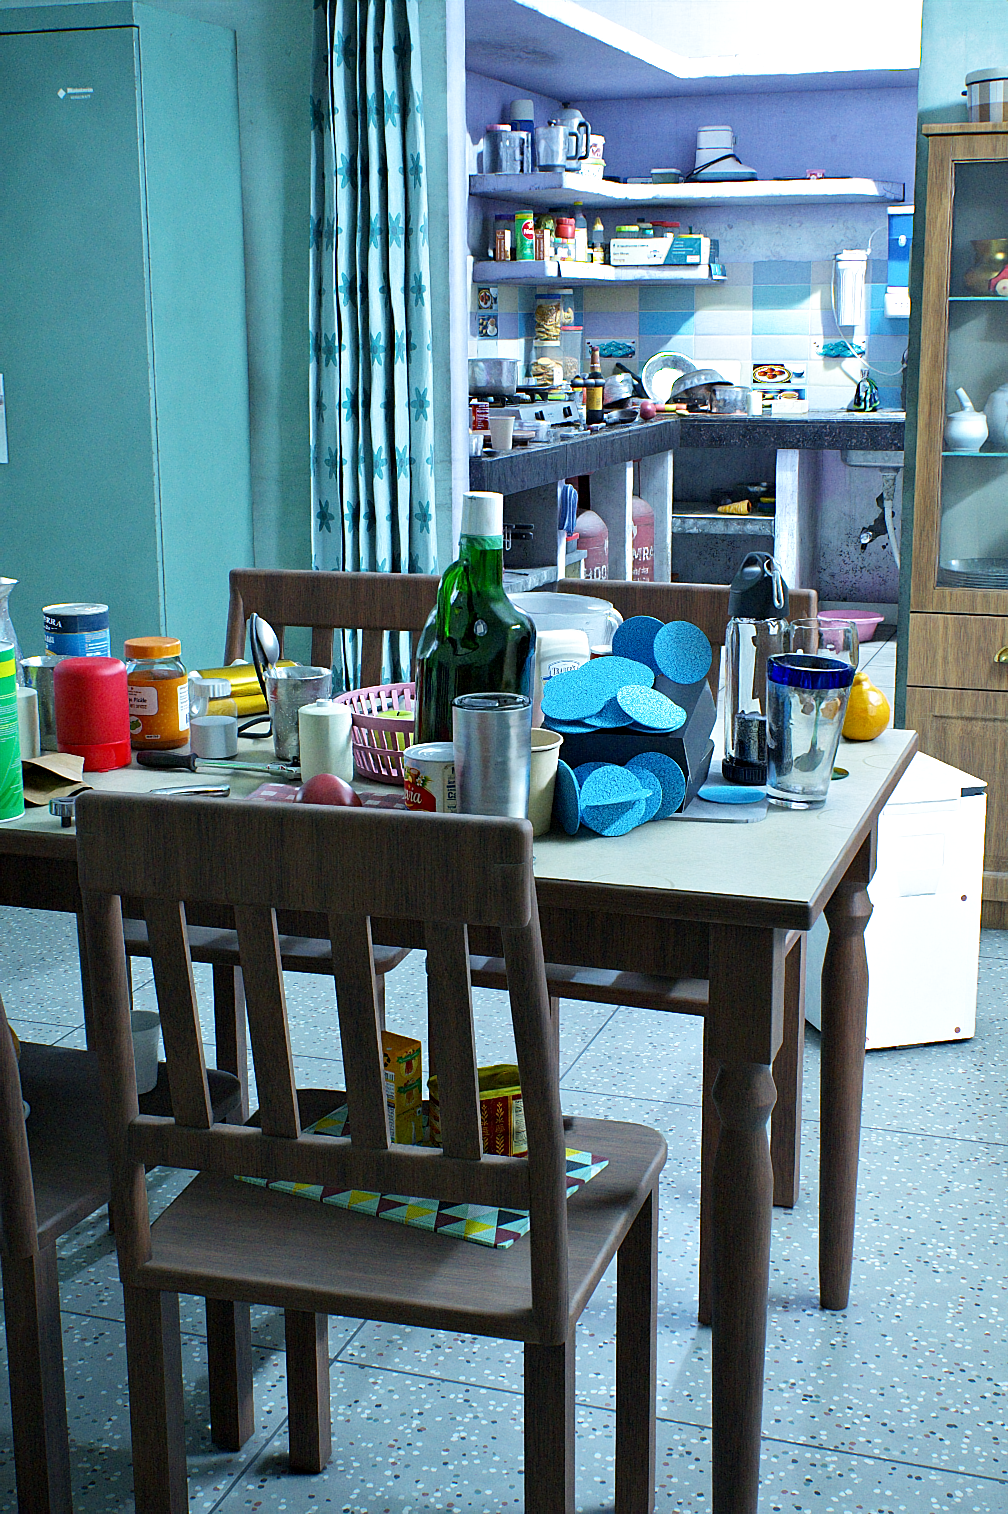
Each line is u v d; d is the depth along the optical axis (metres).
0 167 4.228
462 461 4.611
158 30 4.151
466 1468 2.149
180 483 4.376
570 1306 1.622
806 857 1.825
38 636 4.450
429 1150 1.593
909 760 2.298
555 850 1.854
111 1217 2.698
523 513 6.144
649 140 7.841
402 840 1.476
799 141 7.653
